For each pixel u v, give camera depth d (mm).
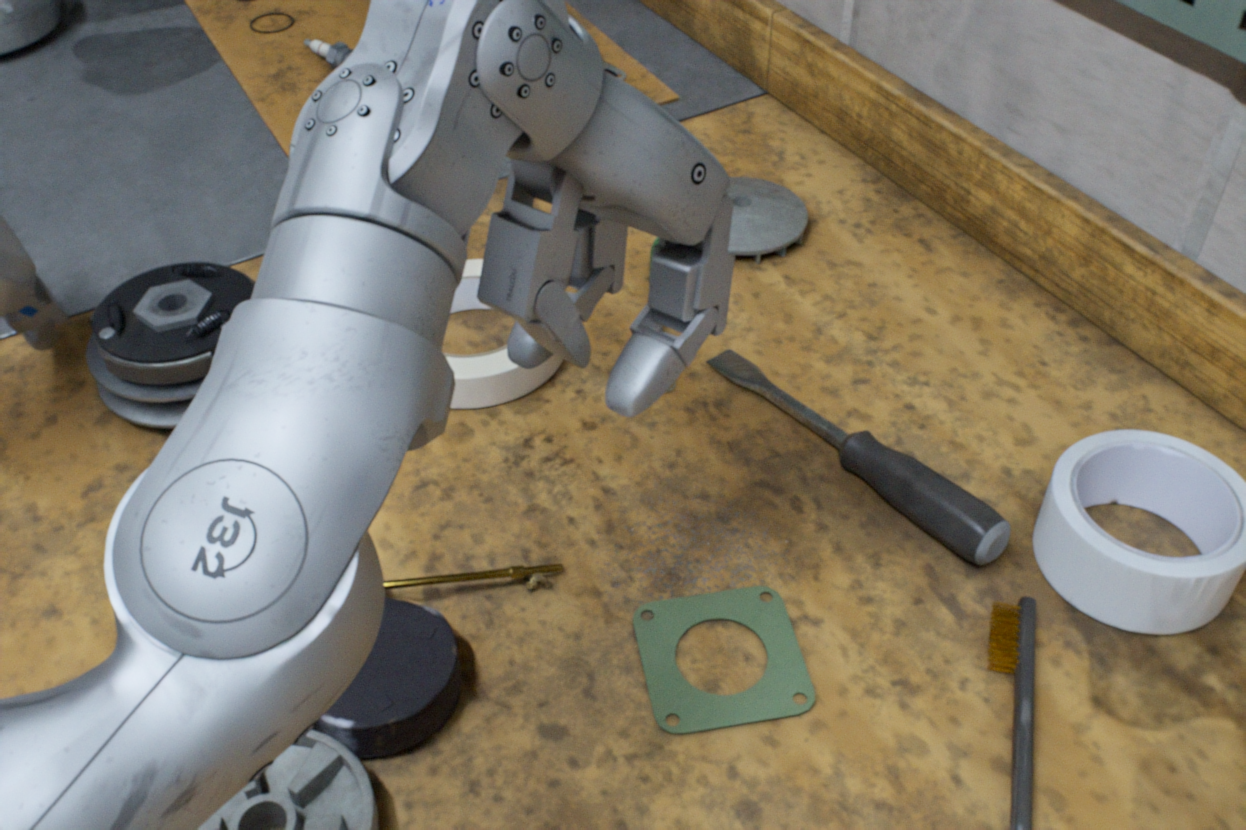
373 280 346
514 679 589
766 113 983
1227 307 686
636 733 567
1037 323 784
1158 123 706
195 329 689
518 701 580
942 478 640
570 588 630
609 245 520
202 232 869
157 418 705
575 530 659
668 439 709
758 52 996
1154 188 725
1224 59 654
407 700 549
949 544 627
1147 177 727
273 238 360
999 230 825
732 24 1014
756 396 736
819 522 661
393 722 540
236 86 1026
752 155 937
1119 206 753
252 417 325
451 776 552
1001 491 676
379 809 540
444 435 714
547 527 661
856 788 545
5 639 610
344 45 1027
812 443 706
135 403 712
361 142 357
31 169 934
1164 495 651
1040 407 726
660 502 673
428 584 613
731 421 720
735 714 571
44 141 964
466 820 536
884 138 895
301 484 321
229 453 321
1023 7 762
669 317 497
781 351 766
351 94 365
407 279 352
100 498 680
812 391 738
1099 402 728
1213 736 562
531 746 562
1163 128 704
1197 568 575
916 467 649
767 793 544
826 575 634
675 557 643
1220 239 698
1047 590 625
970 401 730
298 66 1043
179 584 311
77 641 609
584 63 402
